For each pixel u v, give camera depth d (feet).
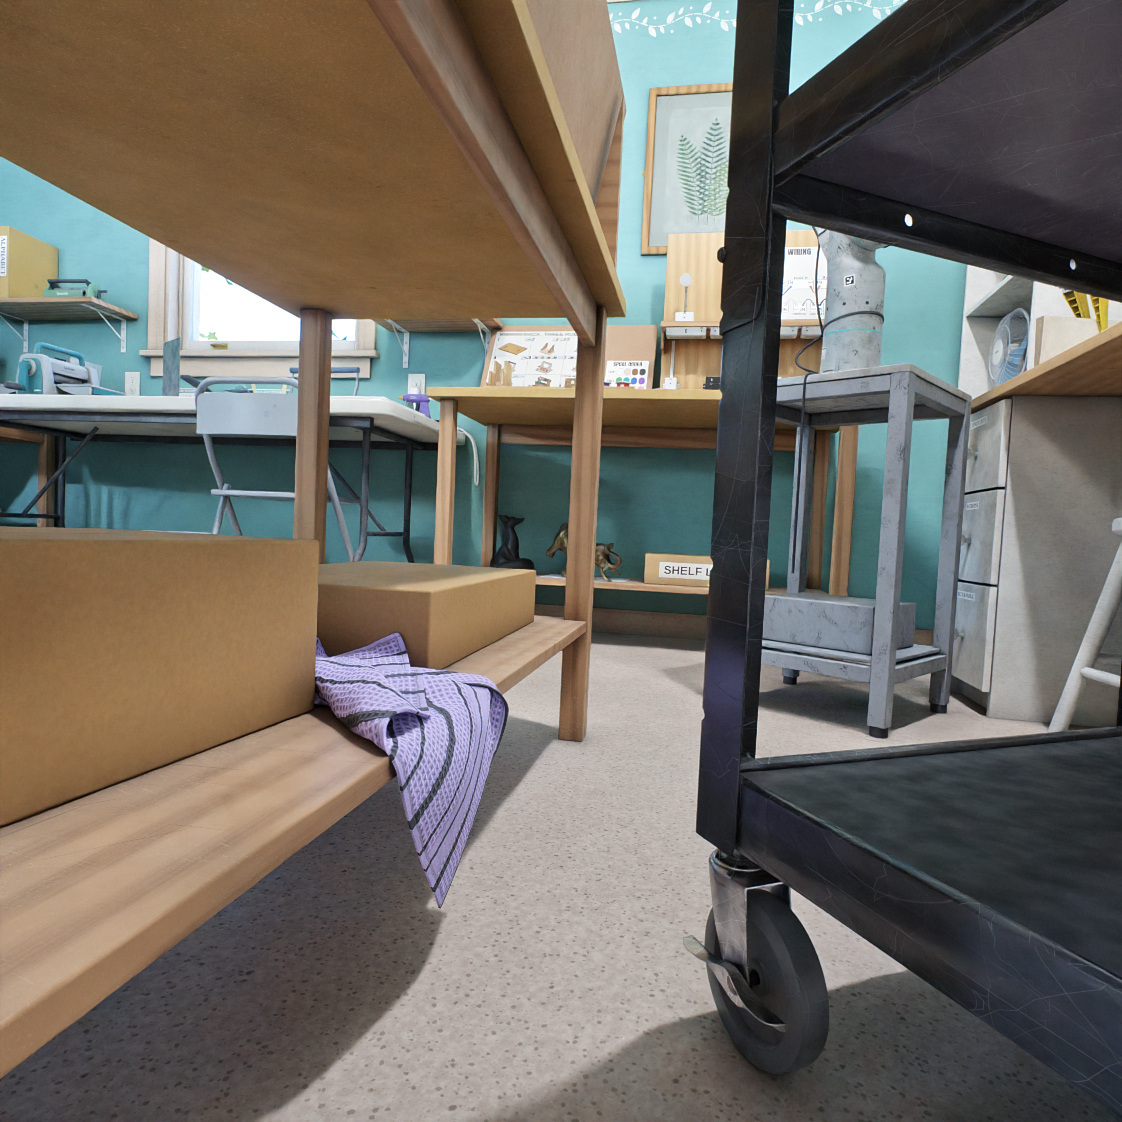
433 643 2.537
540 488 9.456
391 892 2.477
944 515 5.558
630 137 9.067
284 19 1.944
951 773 1.968
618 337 8.966
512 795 3.437
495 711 2.395
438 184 2.839
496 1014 1.879
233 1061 1.674
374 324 9.739
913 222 2.059
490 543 9.253
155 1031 1.759
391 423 7.786
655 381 9.126
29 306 10.056
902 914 1.308
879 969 2.161
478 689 2.294
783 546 8.913
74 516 10.797
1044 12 1.127
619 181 4.055
